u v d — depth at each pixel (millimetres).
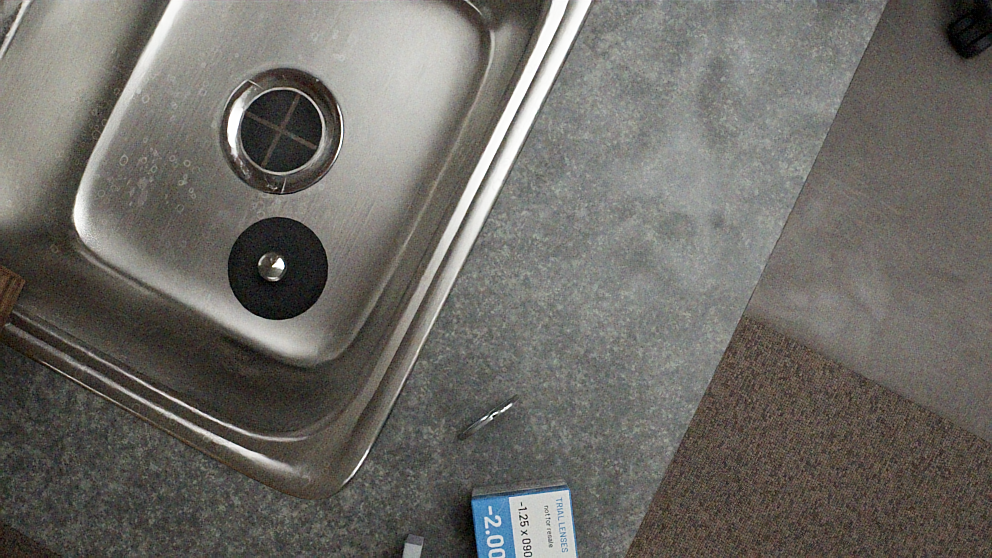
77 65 802
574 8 711
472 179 707
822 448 1498
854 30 713
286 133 862
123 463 702
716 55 712
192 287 856
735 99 711
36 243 816
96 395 704
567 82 712
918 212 1508
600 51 712
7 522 701
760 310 1503
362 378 702
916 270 1505
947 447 1498
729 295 706
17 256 785
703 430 1499
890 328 1501
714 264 707
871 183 1509
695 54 712
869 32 713
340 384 798
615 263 707
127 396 701
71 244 848
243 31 866
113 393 701
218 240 859
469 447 703
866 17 713
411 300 704
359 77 864
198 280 857
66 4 753
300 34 865
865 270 1505
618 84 712
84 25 787
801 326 1502
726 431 1499
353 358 829
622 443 703
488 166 708
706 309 706
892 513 1494
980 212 1508
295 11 866
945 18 1518
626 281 707
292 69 863
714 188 709
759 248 707
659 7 714
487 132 709
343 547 700
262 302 851
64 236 846
